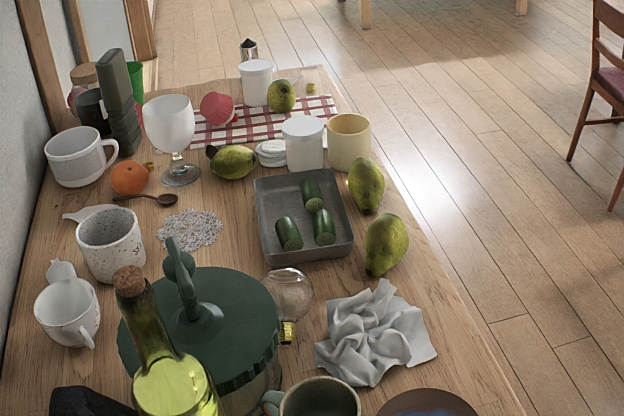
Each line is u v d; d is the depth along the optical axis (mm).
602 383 1593
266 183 978
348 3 4347
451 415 625
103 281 809
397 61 3429
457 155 2592
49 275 820
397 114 2904
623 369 1625
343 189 988
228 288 652
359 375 675
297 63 3447
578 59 3459
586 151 2599
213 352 579
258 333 599
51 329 664
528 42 3672
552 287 1922
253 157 1001
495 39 3708
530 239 2124
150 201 979
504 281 1957
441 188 2395
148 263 854
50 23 1251
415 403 638
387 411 628
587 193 2340
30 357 706
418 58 3460
